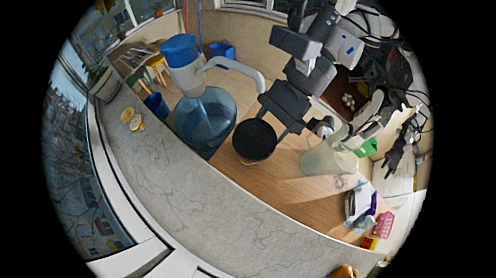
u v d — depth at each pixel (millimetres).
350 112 1437
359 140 506
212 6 907
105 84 229
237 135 248
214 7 915
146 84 1581
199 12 976
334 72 141
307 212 305
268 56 1250
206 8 958
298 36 70
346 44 94
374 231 199
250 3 789
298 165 364
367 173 1059
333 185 332
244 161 291
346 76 1839
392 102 220
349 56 103
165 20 1044
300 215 303
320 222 286
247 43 1243
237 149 233
